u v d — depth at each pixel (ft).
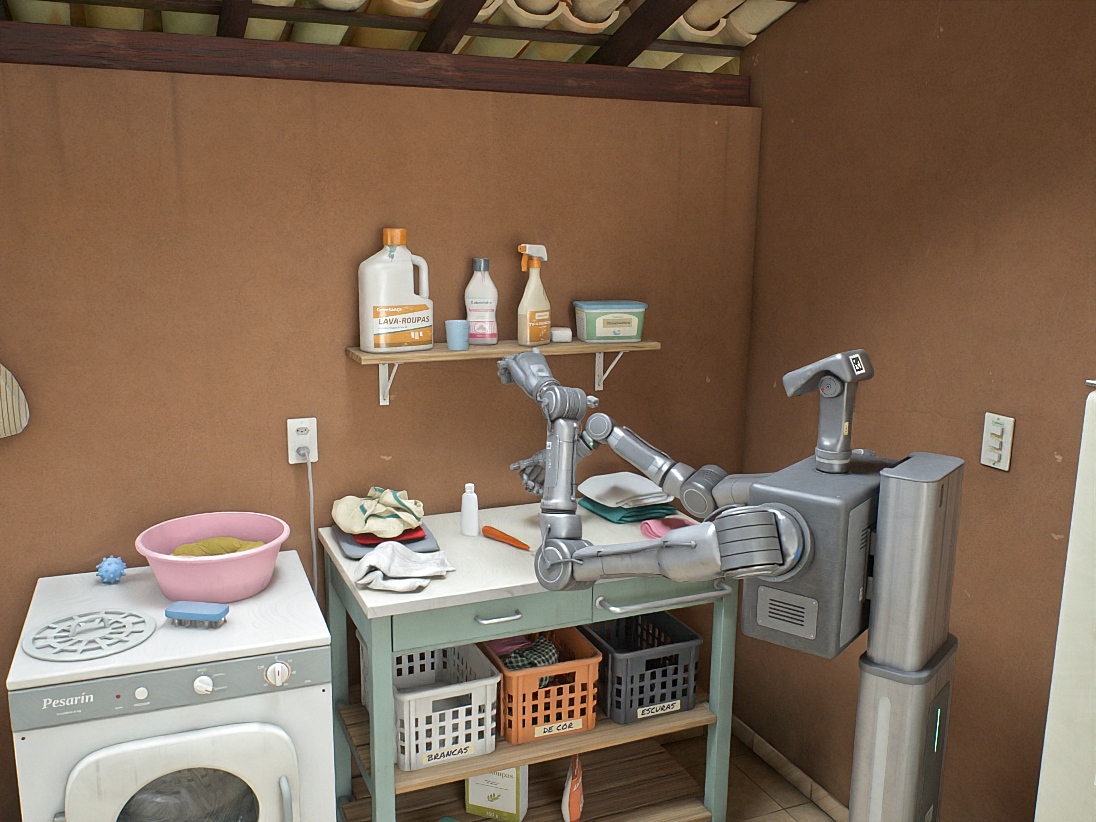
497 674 7.846
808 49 8.974
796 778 9.872
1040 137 6.811
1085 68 6.463
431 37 8.632
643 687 8.619
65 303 7.589
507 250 8.921
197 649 6.549
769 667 10.215
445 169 8.557
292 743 6.782
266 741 6.668
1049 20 6.683
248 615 7.099
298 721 6.850
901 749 5.736
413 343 8.257
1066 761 4.538
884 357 8.356
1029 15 6.823
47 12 7.902
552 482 6.598
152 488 8.102
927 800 6.020
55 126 7.338
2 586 7.796
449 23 8.163
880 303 8.354
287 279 8.209
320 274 8.307
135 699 6.405
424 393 8.869
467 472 9.181
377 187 8.356
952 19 7.440
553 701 8.114
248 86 7.808
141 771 6.395
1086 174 6.510
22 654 6.448
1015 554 7.252
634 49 8.911
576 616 7.785
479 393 9.078
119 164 7.554
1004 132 7.081
